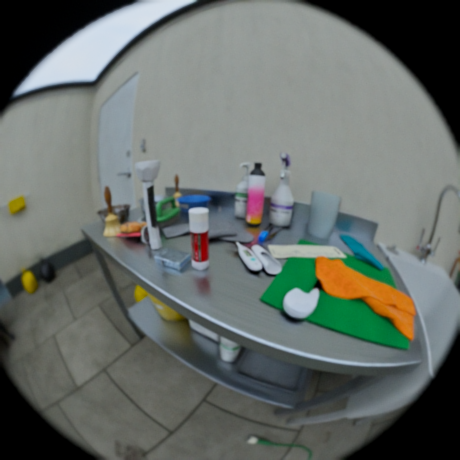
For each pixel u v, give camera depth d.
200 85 0.540
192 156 0.737
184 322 0.768
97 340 0.771
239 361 0.527
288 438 0.251
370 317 0.158
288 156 0.425
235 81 0.464
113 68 0.694
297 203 0.568
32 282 0.877
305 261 0.322
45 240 1.188
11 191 0.542
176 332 0.704
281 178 0.448
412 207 0.287
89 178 1.610
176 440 0.269
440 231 0.181
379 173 0.347
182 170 0.801
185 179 0.814
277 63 0.336
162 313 0.729
